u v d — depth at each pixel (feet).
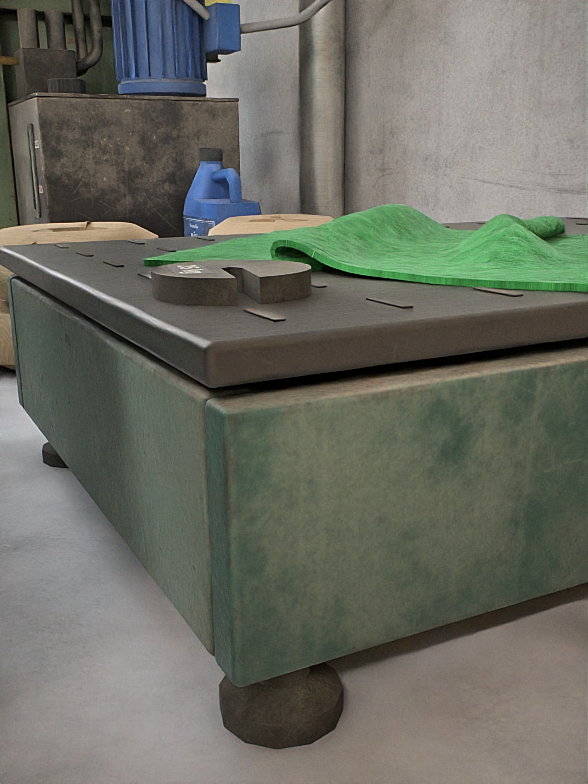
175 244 2.378
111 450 1.588
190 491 1.201
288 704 1.271
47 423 2.157
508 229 1.713
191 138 5.114
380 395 1.140
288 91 6.879
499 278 1.468
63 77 5.313
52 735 1.295
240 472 1.067
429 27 5.182
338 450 1.128
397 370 2.780
